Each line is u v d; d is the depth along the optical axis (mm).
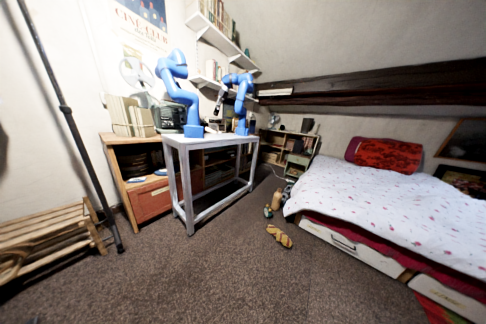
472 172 1451
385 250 712
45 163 682
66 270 630
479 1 733
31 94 598
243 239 898
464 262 535
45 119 645
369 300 639
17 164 619
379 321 570
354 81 1387
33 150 643
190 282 635
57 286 572
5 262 529
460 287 577
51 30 593
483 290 540
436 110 1470
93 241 671
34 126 627
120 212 1019
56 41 610
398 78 1197
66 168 745
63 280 593
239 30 1373
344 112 2057
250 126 2009
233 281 657
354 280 719
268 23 1213
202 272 681
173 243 818
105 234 829
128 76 697
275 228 998
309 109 2309
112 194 958
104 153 858
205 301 574
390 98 1344
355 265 802
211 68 1205
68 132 714
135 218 828
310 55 1366
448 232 672
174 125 1010
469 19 803
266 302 592
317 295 637
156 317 515
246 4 1130
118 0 724
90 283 593
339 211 782
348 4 919
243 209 1208
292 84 1783
